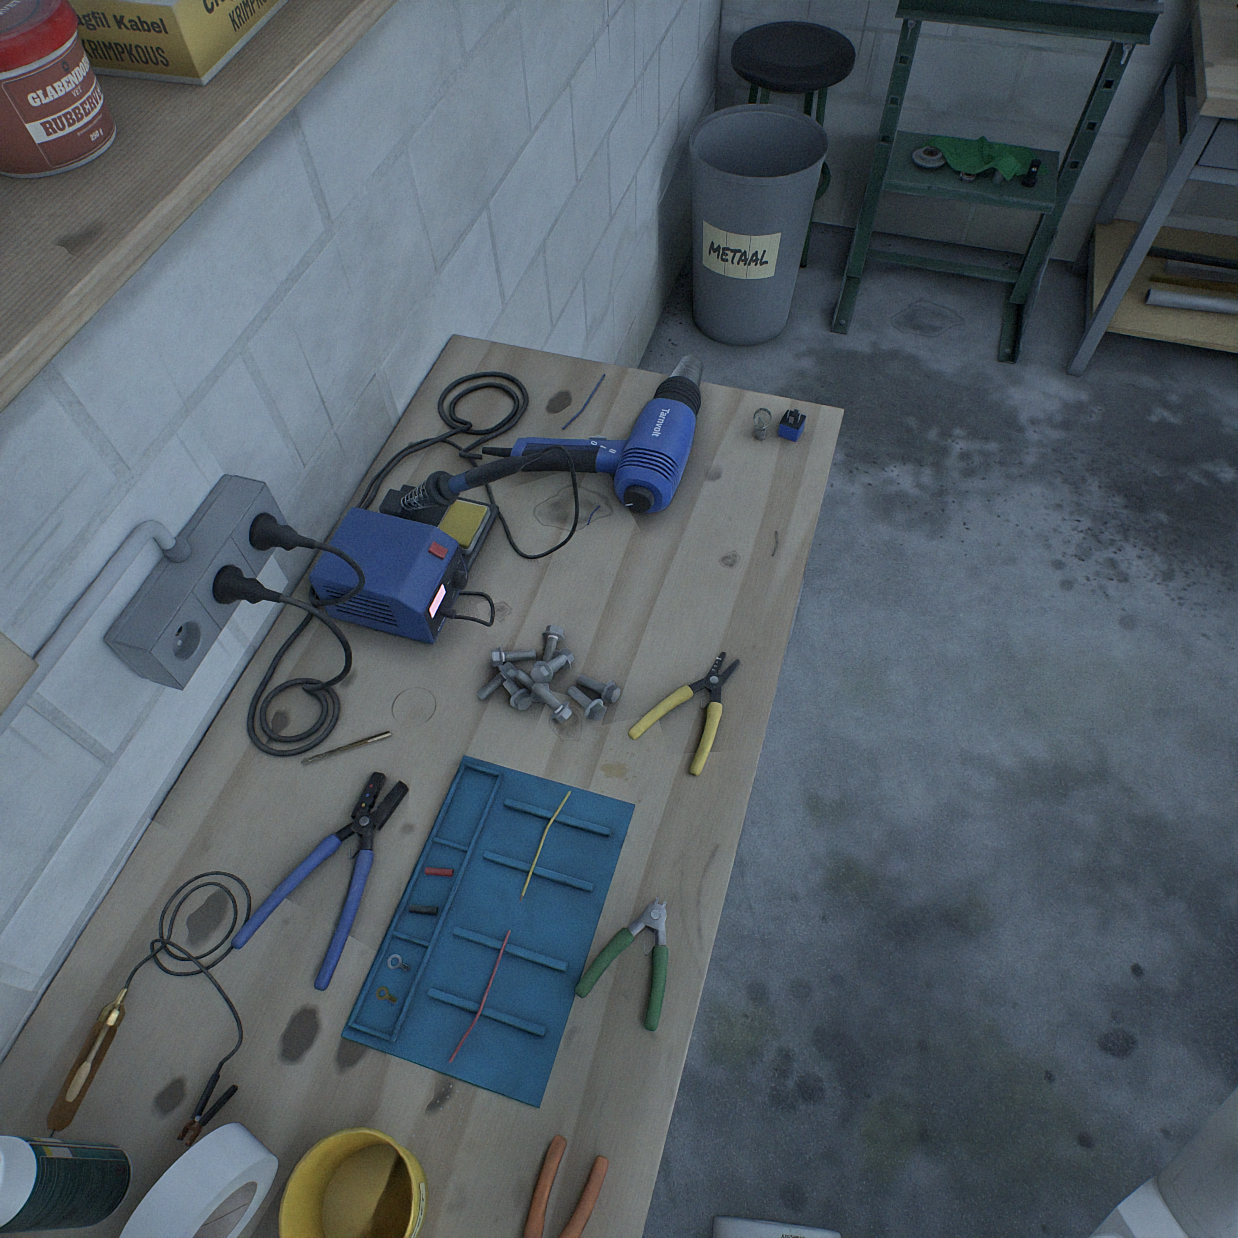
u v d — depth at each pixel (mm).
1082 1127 1540
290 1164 769
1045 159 2418
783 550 1119
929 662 2055
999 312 2721
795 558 1112
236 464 946
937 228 2890
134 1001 846
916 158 2404
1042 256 2525
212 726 1004
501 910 880
